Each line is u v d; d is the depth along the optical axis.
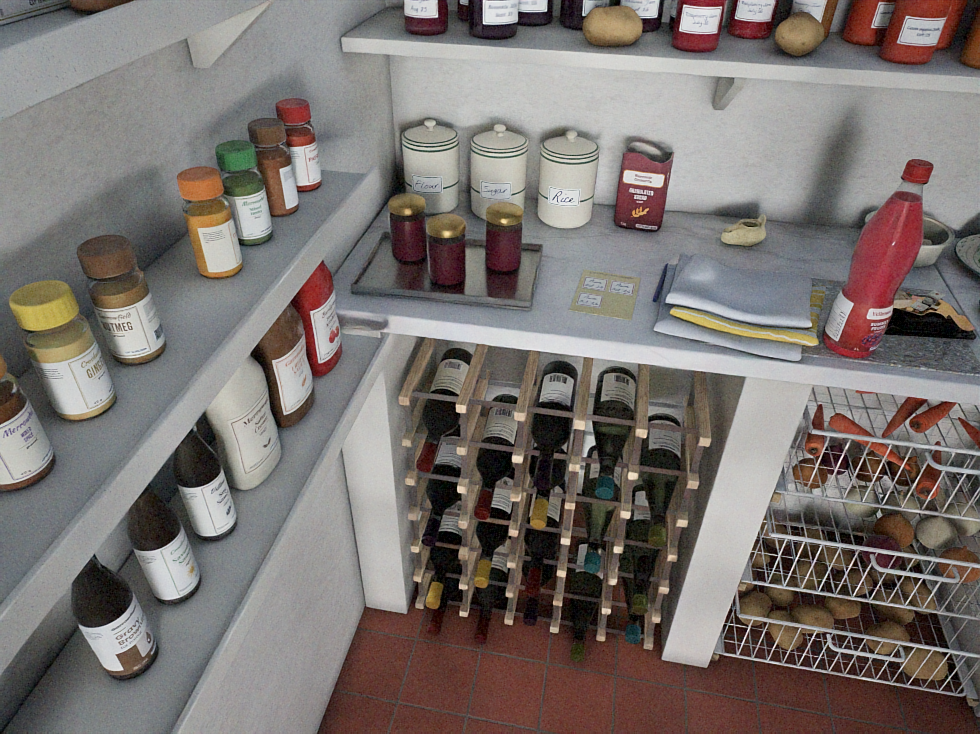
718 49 1.102
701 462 1.411
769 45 1.127
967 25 1.173
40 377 0.512
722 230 1.387
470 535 1.586
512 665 1.591
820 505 1.816
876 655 1.425
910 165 0.902
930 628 1.681
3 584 0.423
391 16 1.253
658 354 1.078
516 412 1.270
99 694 0.636
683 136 1.365
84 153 0.623
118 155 0.666
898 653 1.629
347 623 1.582
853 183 1.358
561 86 1.352
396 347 1.305
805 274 1.255
